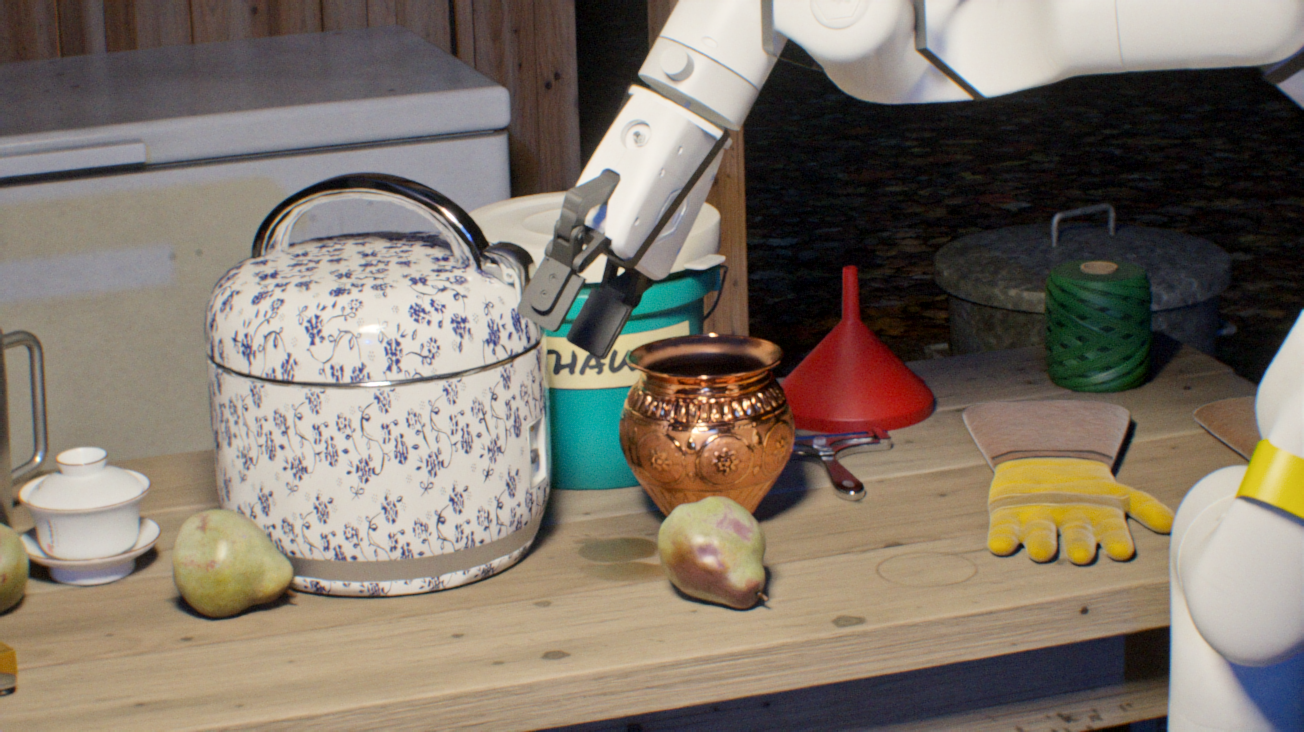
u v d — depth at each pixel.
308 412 1.970
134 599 2.034
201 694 1.857
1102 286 2.419
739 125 1.854
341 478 1.978
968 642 1.965
